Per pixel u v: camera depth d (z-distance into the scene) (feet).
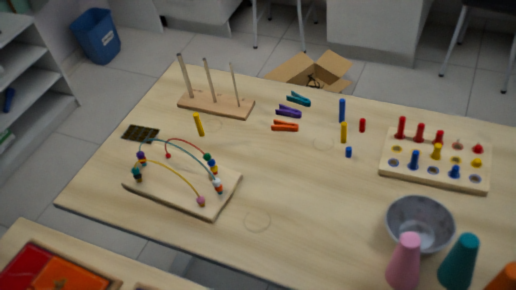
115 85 9.502
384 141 4.492
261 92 5.191
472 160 4.113
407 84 8.543
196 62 9.741
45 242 3.839
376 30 8.266
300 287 3.582
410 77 8.664
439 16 9.556
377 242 3.769
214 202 4.132
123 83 9.519
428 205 3.797
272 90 5.193
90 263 3.713
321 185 4.216
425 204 3.807
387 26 8.119
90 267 3.614
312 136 4.643
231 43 10.069
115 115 8.869
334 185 4.200
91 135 8.561
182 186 4.299
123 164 4.673
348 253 3.730
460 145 4.252
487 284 3.235
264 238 3.907
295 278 3.636
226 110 4.965
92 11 9.890
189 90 5.073
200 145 4.733
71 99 8.886
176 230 4.063
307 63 8.554
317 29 10.058
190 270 6.461
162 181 4.368
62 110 8.727
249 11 10.859
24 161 8.274
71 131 8.696
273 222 4.004
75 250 3.813
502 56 8.772
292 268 3.695
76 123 8.834
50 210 7.470
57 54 9.691
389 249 3.716
